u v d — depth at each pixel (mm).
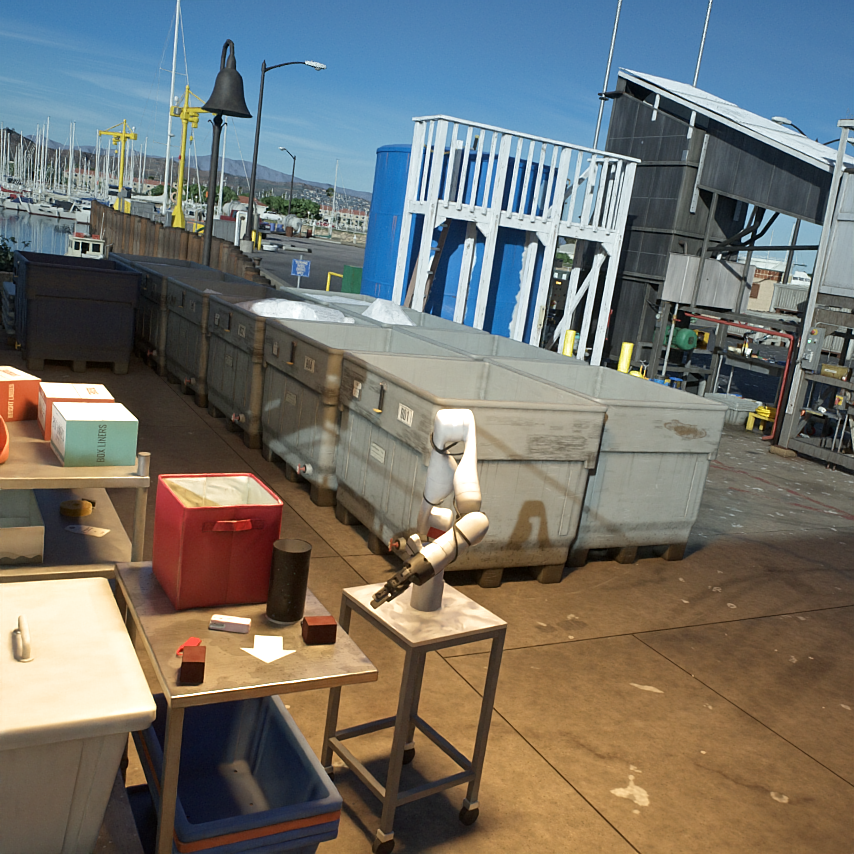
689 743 3616
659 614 4926
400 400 4796
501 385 5877
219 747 2642
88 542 2697
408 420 4693
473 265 10781
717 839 3023
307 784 2333
